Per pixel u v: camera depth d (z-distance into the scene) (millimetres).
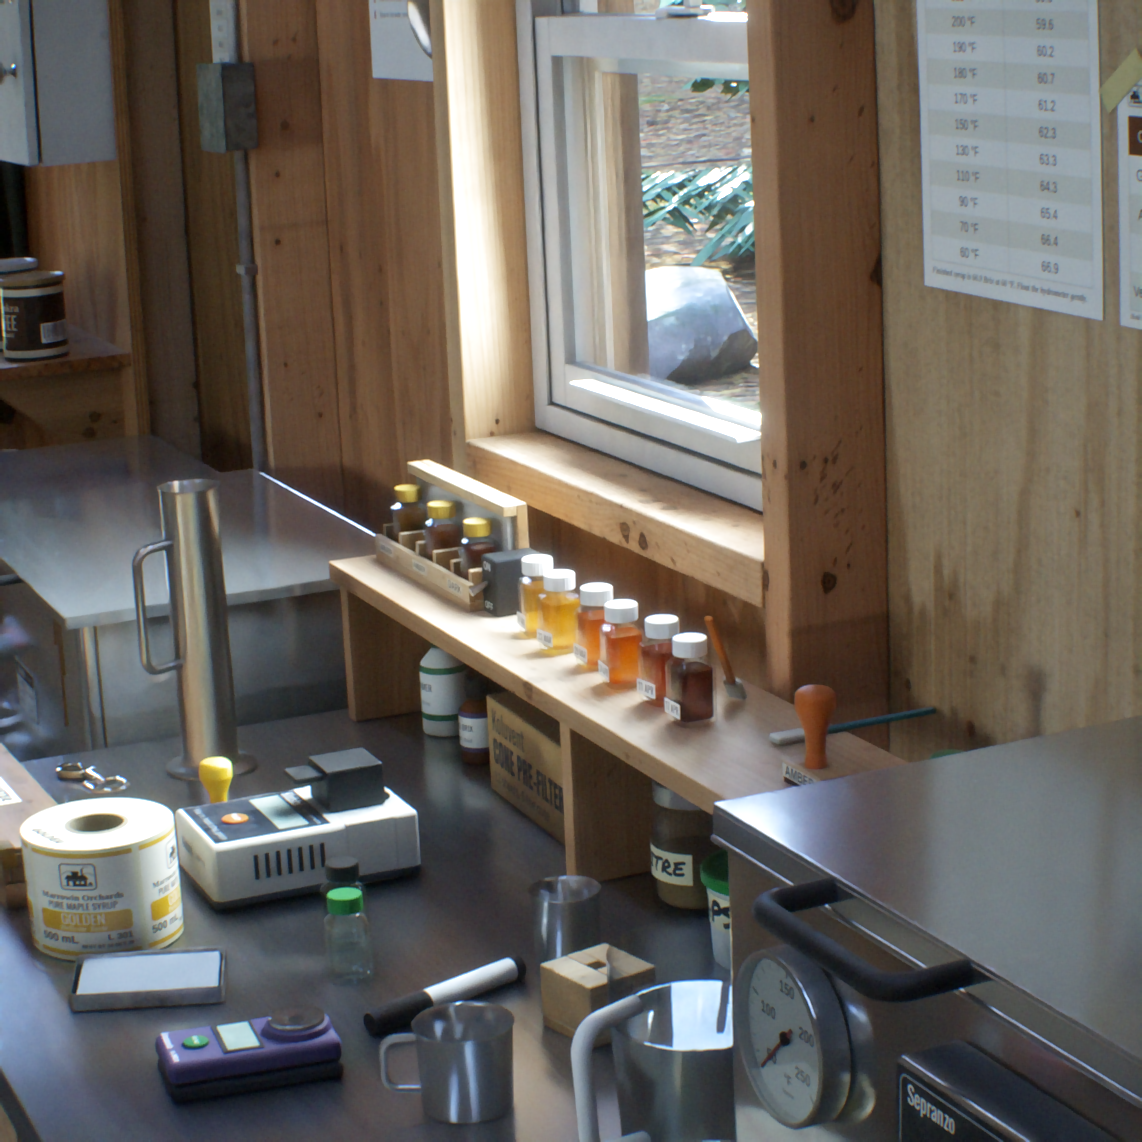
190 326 3574
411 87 2667
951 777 1223
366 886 1968
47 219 3876
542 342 2397
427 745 2315
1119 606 1631
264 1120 1567
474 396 2415
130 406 3532
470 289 2391
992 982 990
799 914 1147
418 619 2161
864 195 1828
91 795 2211
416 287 2733
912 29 1760
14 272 3535
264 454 3031
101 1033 1706
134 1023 1722
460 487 2242
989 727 1798
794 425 1842
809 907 1099
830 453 1859
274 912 1921
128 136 3420
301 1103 1590
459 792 2181
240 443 3433
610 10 2393
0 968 1825
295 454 3015
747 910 1195
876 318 1853
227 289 3394
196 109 3422
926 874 1098
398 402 2834
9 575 2519
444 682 2320
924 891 1078
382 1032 1695
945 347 1783
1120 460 1608
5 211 4052
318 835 1939
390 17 2693
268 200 2938
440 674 2318
